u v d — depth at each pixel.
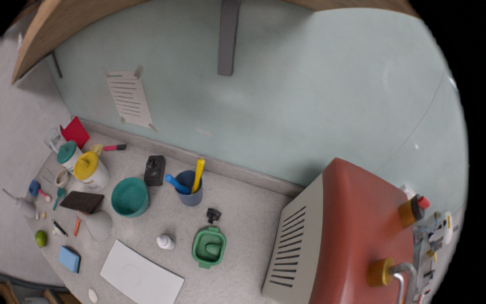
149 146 0.502
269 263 0.345
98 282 0.266
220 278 0.322
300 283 0.172
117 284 0.272
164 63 0.258
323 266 0.142
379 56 0.099
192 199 0.379
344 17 0.090
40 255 0.388
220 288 0.307
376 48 0.094
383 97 0.142
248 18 0.155
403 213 0.131
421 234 0.145
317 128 0.261
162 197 0.437
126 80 0.313
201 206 0.430
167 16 0.173
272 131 0.312
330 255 0.140
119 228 0.370
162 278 0.304
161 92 0.322
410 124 0.128
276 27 0.153
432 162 0.112
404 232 0.119
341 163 0.200
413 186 0.201
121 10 0.158
